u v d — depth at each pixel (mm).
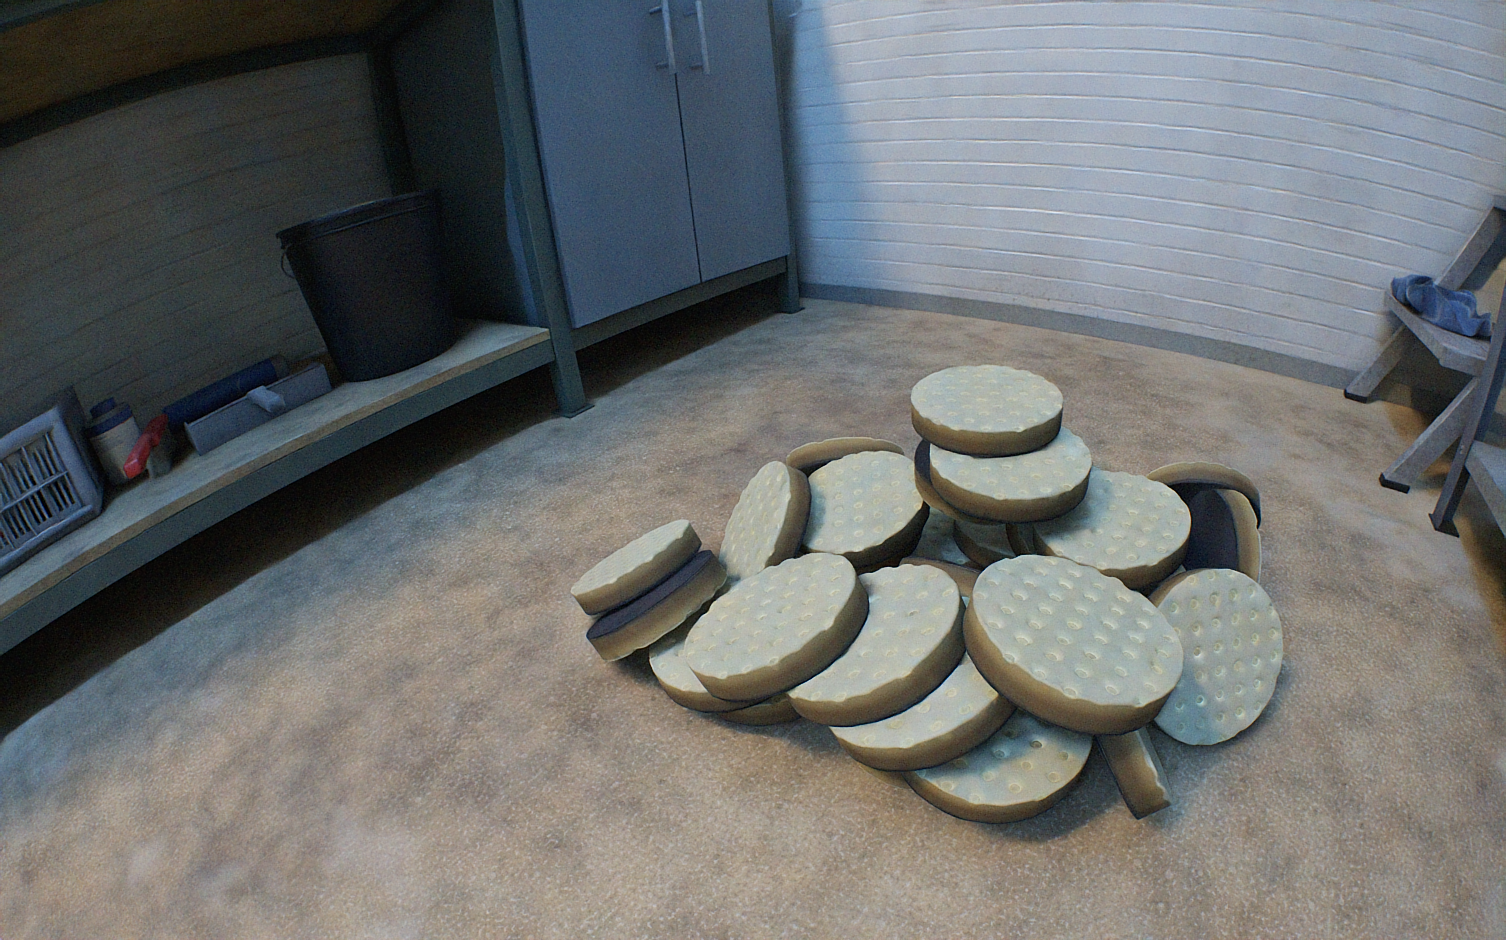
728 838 397
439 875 369
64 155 641
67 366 761
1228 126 867
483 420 1142
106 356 828
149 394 922
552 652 581
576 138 938
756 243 1369
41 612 455
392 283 854
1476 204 584
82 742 435
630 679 544
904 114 1277
